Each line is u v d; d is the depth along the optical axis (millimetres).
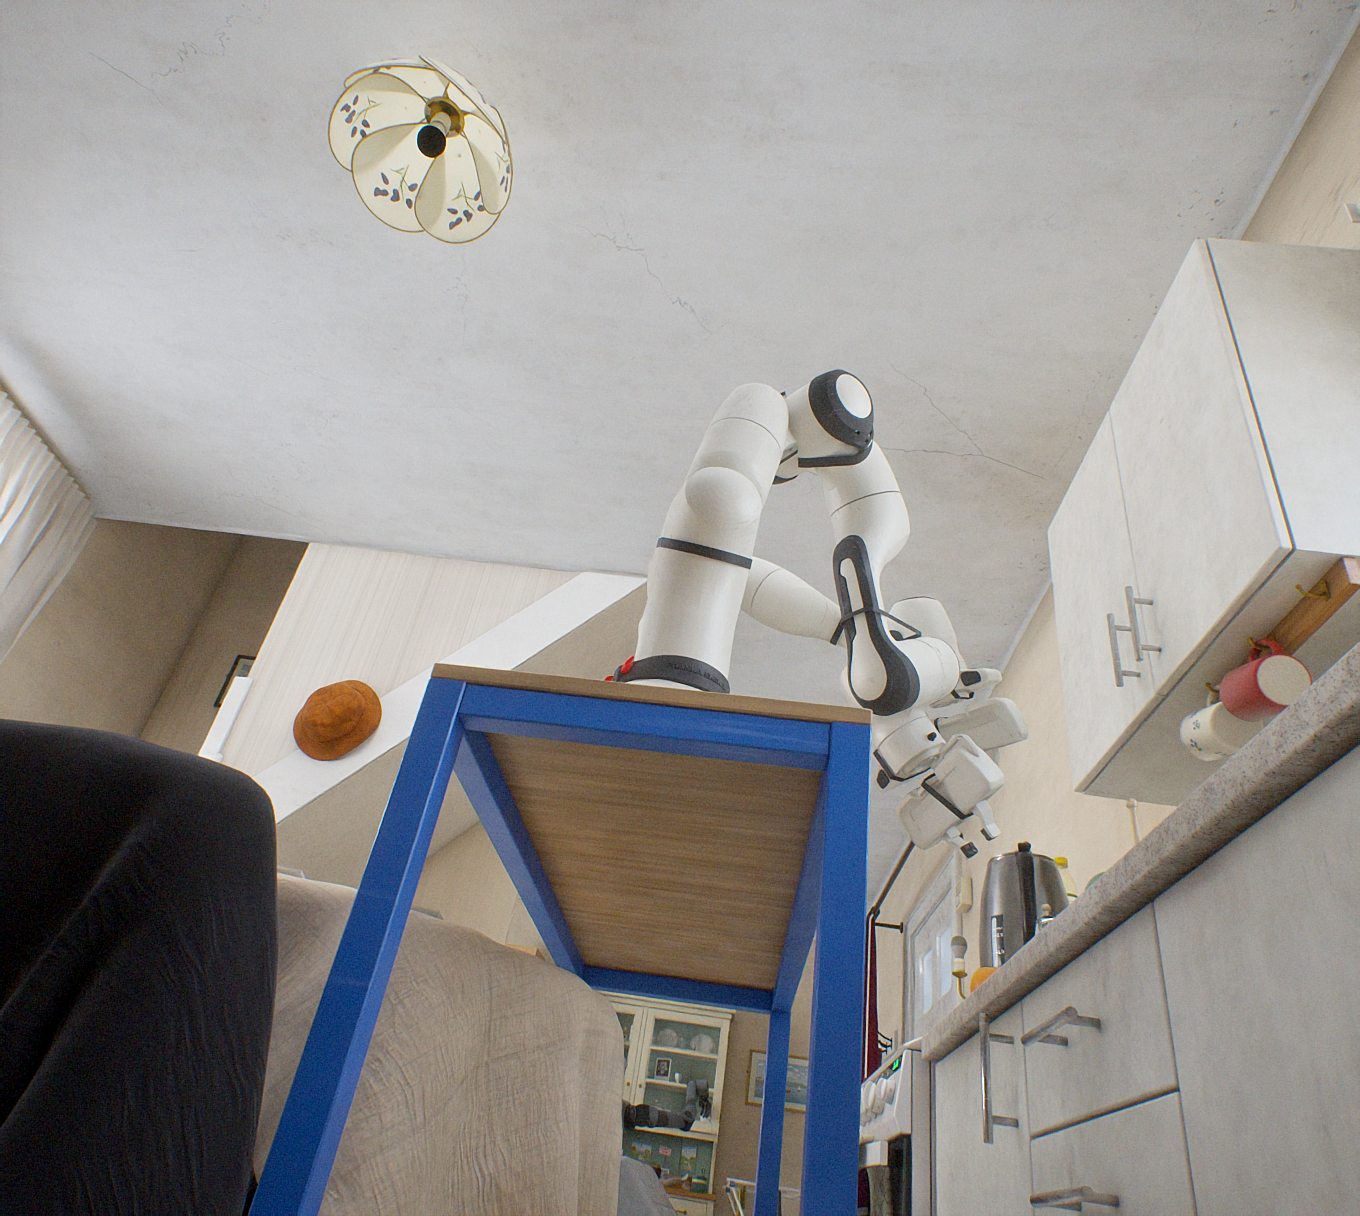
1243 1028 695
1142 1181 822
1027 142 1999
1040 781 3025
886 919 5524
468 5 1931
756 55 1932
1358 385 1403
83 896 554
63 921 548
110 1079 476
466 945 837
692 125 2070
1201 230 2103
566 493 3154
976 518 2973
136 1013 497
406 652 3291
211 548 4436
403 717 3133
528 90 2058
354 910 706
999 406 2592
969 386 2550
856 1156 605
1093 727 1813
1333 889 611
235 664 4263
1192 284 1599
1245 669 1319
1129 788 1832
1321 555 1232
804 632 1733
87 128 2285
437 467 3137
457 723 805
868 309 2395
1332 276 1550
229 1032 548
